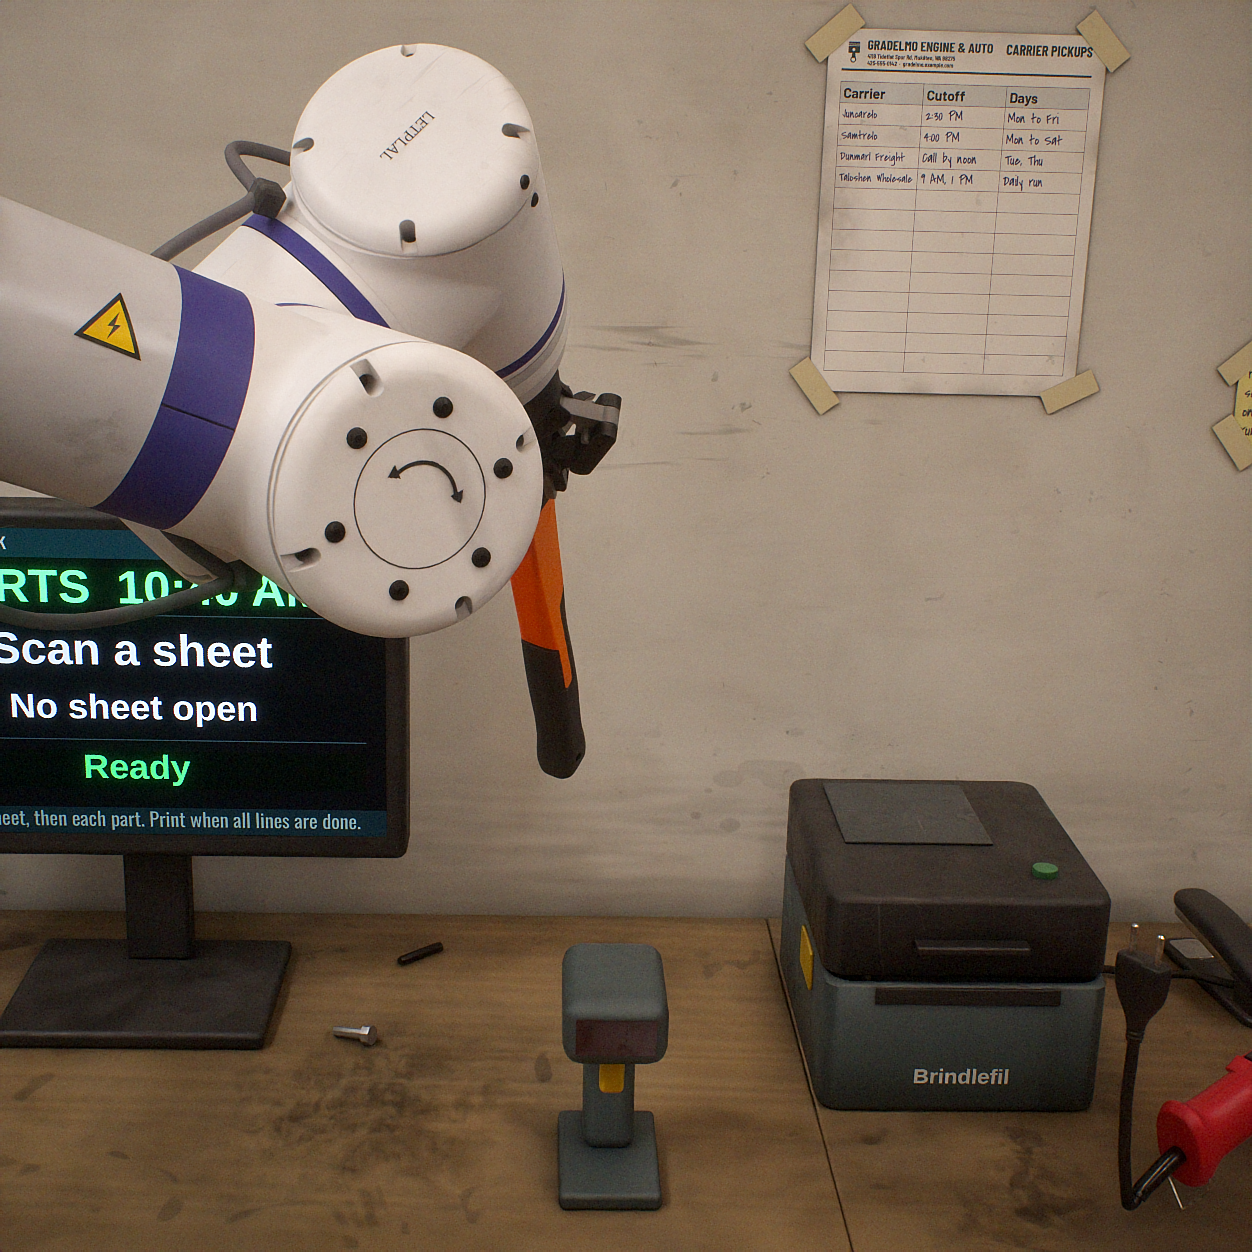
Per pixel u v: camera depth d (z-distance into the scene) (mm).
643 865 1598
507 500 619
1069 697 1568
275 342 604
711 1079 1338
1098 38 1415
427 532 607
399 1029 1395
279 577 606
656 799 1581
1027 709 1570
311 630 1347
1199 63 1425
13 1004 1387
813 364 1478
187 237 709
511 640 1537
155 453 584
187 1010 1386
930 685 1561
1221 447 1512
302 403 582
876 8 1406
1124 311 1477
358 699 1362
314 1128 1260
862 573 1531
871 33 1408
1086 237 1457
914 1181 1219
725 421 1491
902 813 1405
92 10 1386
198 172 1422
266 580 1334
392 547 602
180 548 700
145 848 1391
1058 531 1527
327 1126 1263
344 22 1395
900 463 1506
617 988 1149
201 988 1420
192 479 594
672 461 1499
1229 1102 1180
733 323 1469
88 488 590
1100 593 1543
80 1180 1193
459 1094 1308
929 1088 1296
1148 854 1612
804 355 1478
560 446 1009
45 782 1372
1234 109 1436
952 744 1577
